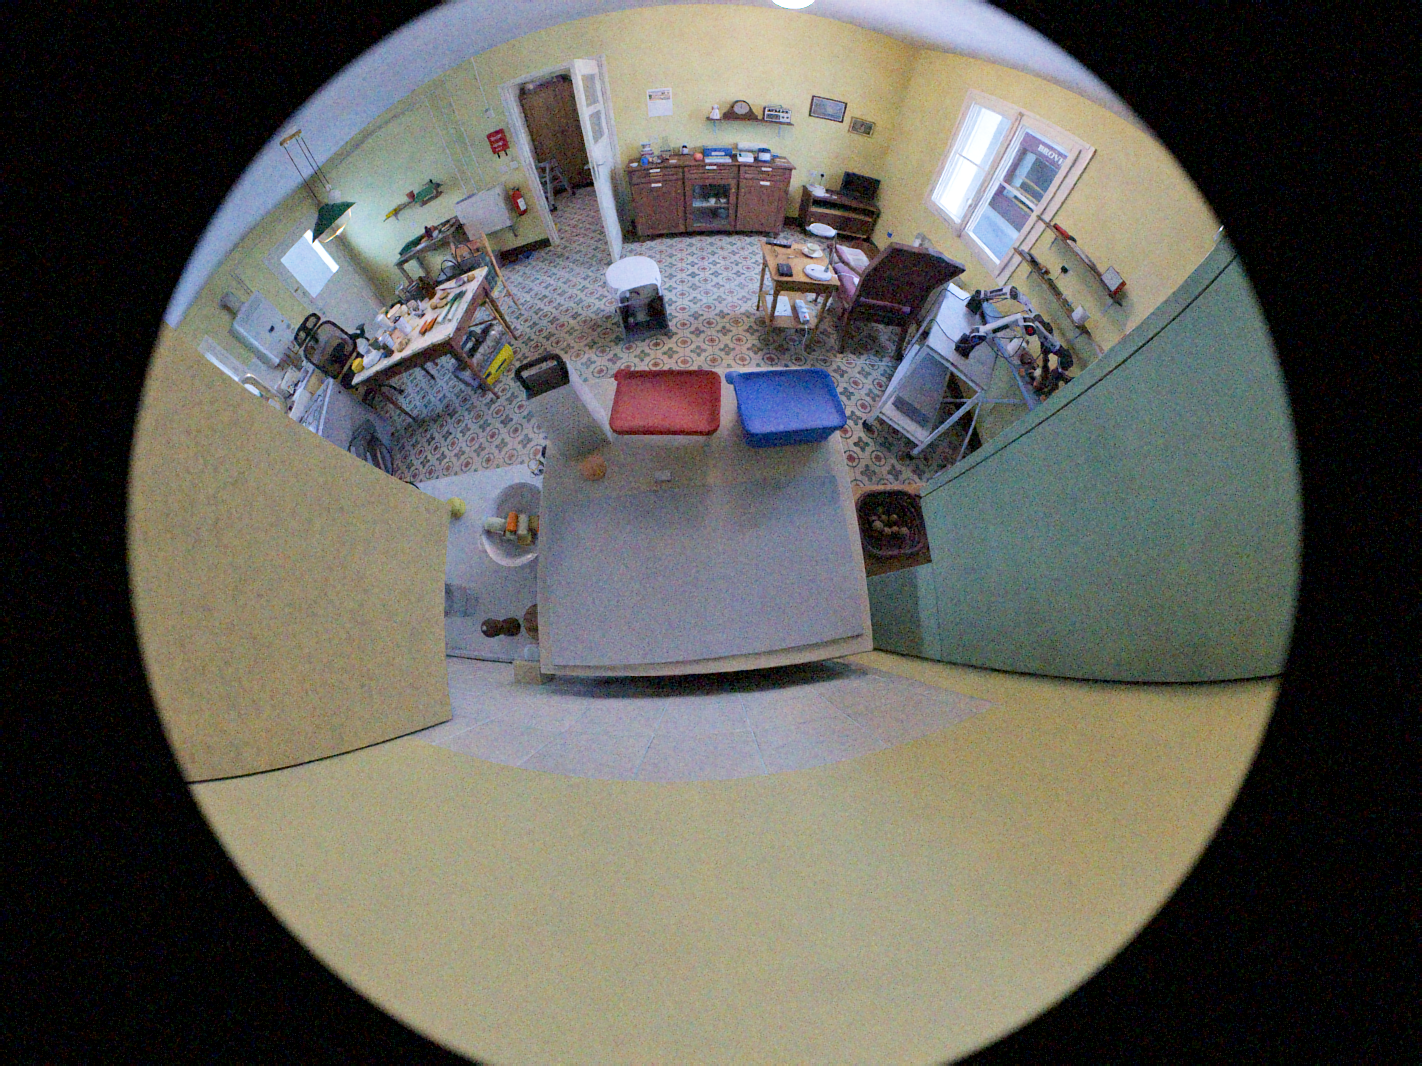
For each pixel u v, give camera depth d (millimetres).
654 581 502
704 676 633
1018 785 101
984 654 336
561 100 1506
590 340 2153
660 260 2430
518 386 2053
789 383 521
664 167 1716
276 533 98
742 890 91
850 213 2229
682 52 695
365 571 199
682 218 2270
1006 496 304
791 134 1560
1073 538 204
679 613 491
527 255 2544
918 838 99
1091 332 739
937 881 64
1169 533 88
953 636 409
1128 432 124
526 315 2262
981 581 354
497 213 1861
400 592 245
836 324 2231
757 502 536
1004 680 273
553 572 502
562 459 553
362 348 1233
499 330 1825
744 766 234
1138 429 112
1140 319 404
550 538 516
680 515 529
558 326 2205
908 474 1911
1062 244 648
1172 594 81
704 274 2365
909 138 1202
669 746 286
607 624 484
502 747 242
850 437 1964
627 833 139
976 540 365
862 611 499
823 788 179
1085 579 187
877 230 2338
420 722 226
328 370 1435
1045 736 132
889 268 1387
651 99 1162
